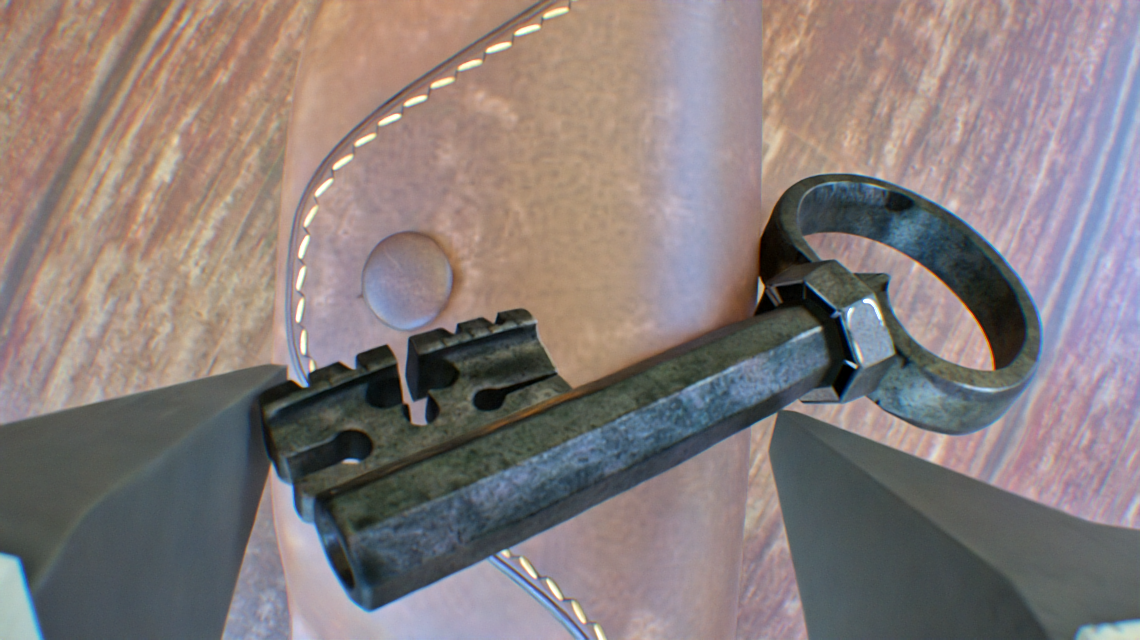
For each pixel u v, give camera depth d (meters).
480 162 0.107
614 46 0.105
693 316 0.108
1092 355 0.159
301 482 0.080
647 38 0.106
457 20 0.114
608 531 0.105
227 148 0.151
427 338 0.094
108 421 0.067
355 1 0.119
